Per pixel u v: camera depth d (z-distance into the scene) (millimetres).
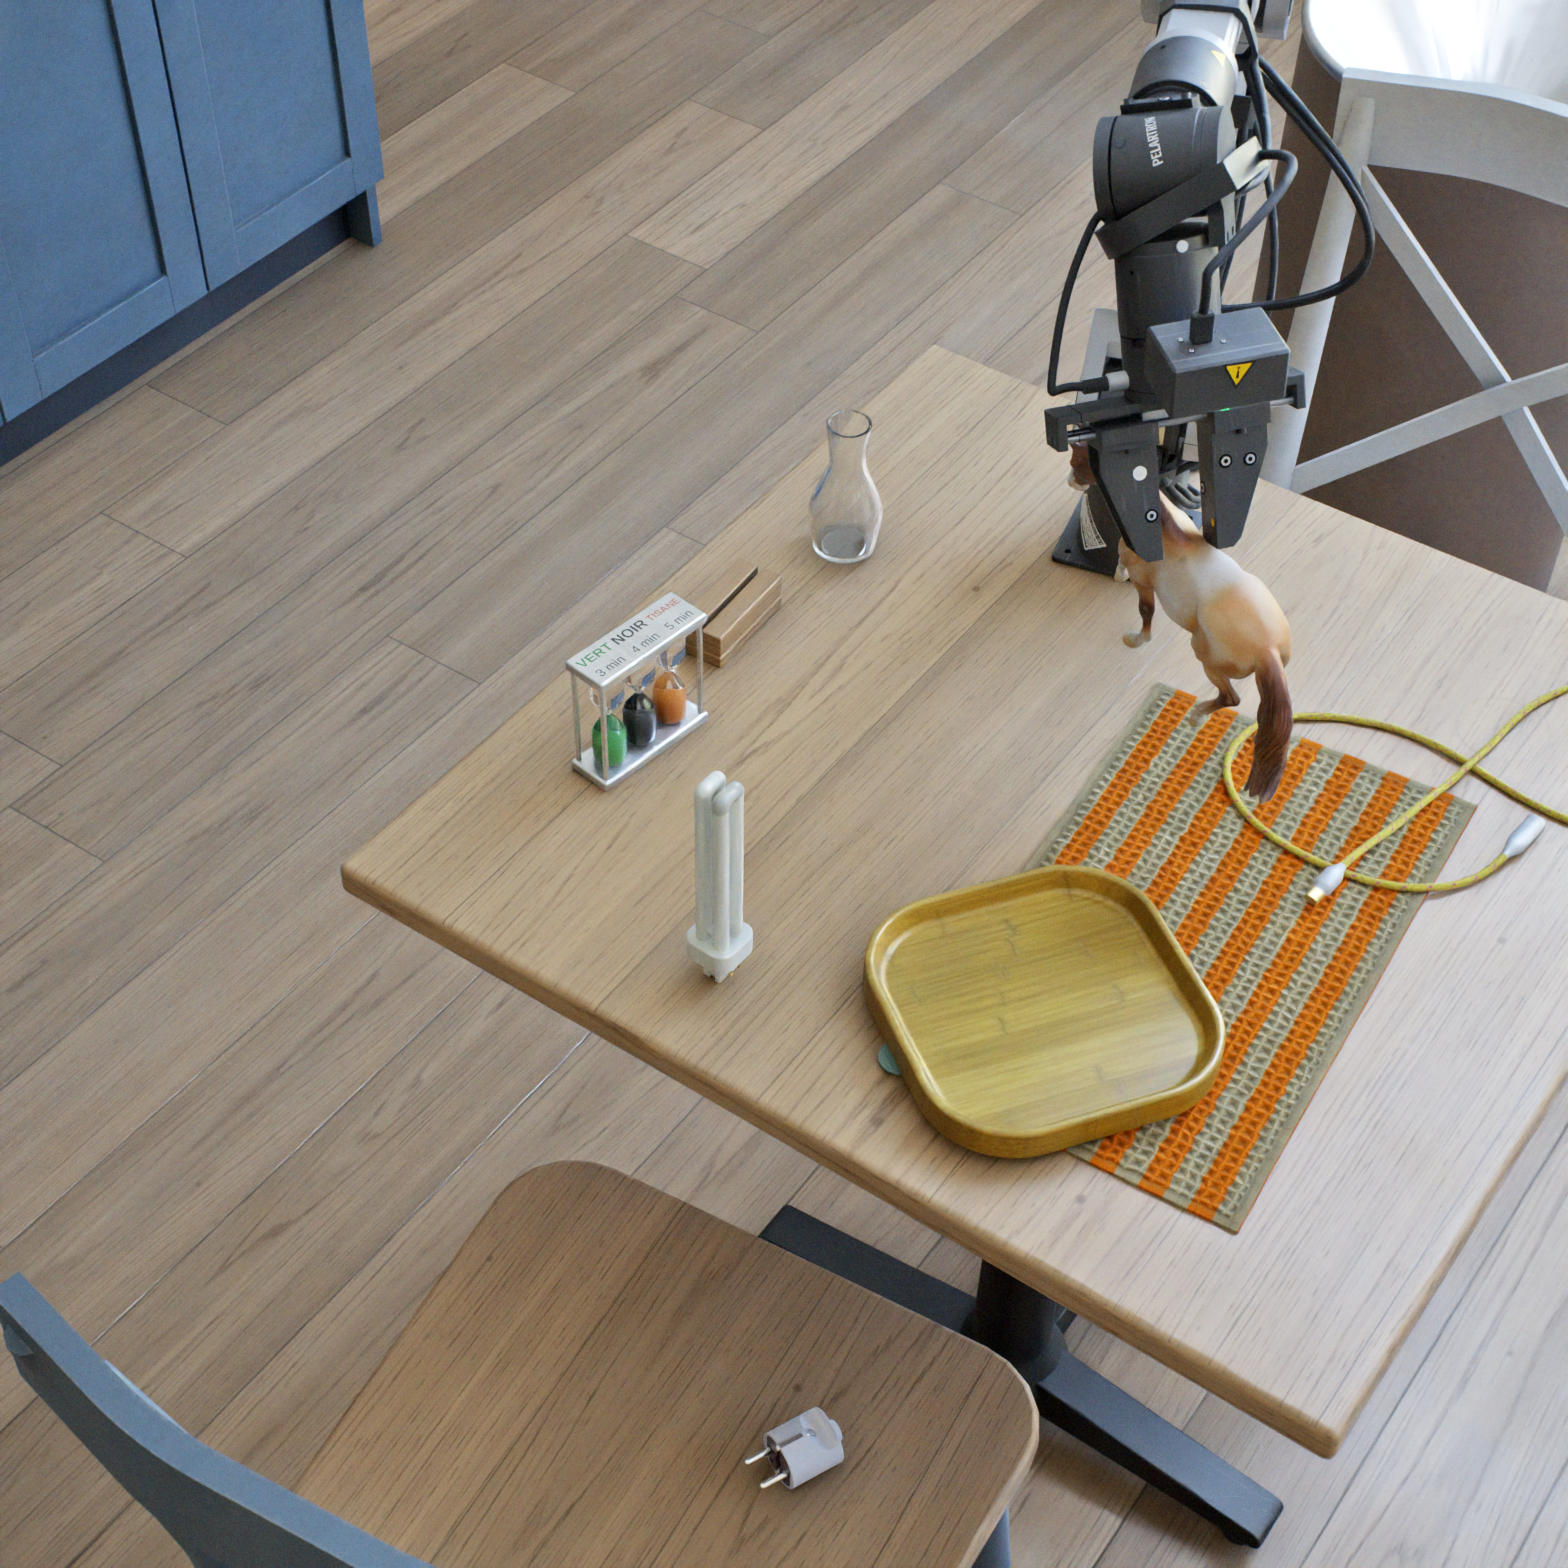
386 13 3819
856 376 3227
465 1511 1621
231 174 3101
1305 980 1560
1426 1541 2121
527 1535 1610
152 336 3182
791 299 3341
